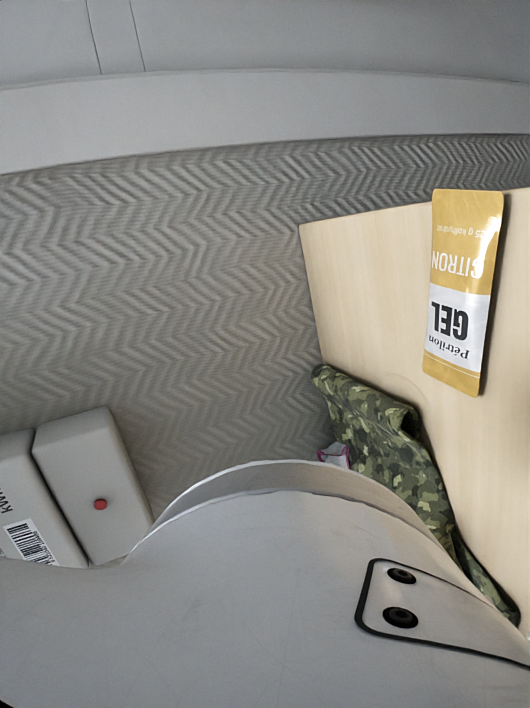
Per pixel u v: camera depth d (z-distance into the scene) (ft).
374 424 1.116
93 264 1.022
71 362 1.056
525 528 0.777
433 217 0.720
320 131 1.152
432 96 1.276
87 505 0.976
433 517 0.978
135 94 0.937
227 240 1.147
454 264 0.695
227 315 1.200
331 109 1.148
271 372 1.306
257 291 1.220
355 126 1.192
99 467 0.967
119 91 0.921
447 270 0.712
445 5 1.495
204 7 1.158
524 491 0.755
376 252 0.932
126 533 1.036
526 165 1.559
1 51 0.974
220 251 1.147
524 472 0.743
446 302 0.738
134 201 1.025
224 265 1.161
